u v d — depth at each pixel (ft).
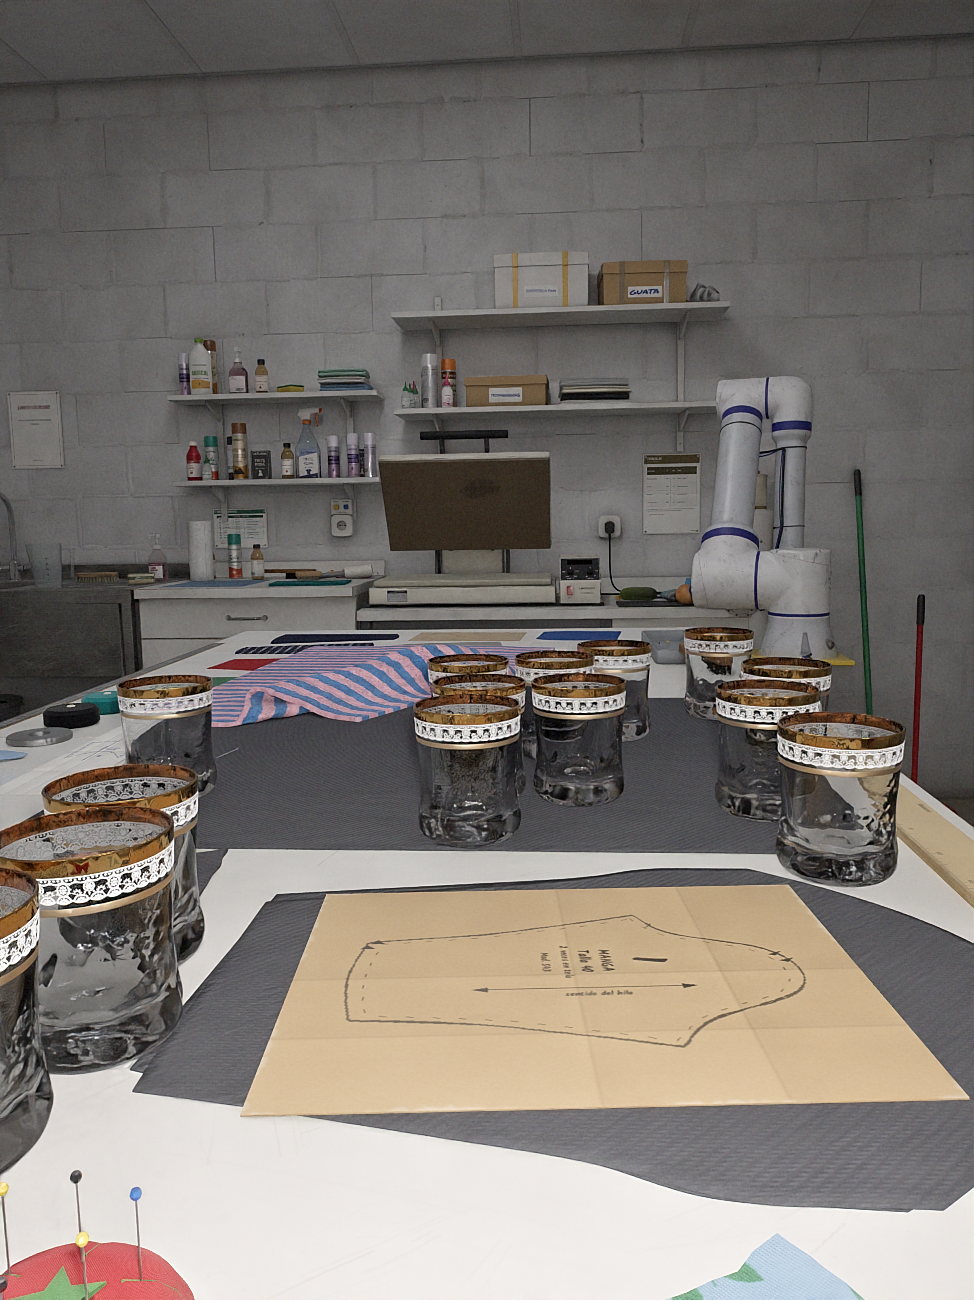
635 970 1.598
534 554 12.646
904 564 12.315
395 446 12.600
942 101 11.614
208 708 2.651
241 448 12.215
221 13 10.705
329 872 2.096
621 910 1.840
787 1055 1.341
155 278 12.560
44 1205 1.088
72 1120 1.241
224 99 12.218
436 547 11.997
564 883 1.990
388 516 11.751
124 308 12.638
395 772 2.894
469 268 12.255
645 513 12.459
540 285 11.437
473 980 1.573
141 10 10.615
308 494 12.763
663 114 11.862
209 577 12.298
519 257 11.404
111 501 12.969
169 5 10.524
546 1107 1.233
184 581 12.237
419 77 12.016
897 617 12.403
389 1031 1.421
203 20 10.850
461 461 11.229
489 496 11.500
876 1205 1.054
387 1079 1.300
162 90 12.259
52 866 1.275
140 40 11.277
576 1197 1.086
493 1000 1.507
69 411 12.860
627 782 2.744
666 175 11.945
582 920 1.798
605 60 11.834
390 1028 1.430
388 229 12.268
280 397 12.050
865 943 1.691
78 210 12.522
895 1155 1.135
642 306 11.337
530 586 10.872
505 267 11.441
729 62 11.734
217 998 1.536
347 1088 1.281
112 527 13.013
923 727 12.552
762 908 1.839
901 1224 1.037
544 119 11.969
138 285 12.589
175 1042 1.408
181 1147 1.184
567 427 12.410
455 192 12.155
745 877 2.006
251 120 12.225
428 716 2.179
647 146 11.921
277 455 12.730
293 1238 1.031
